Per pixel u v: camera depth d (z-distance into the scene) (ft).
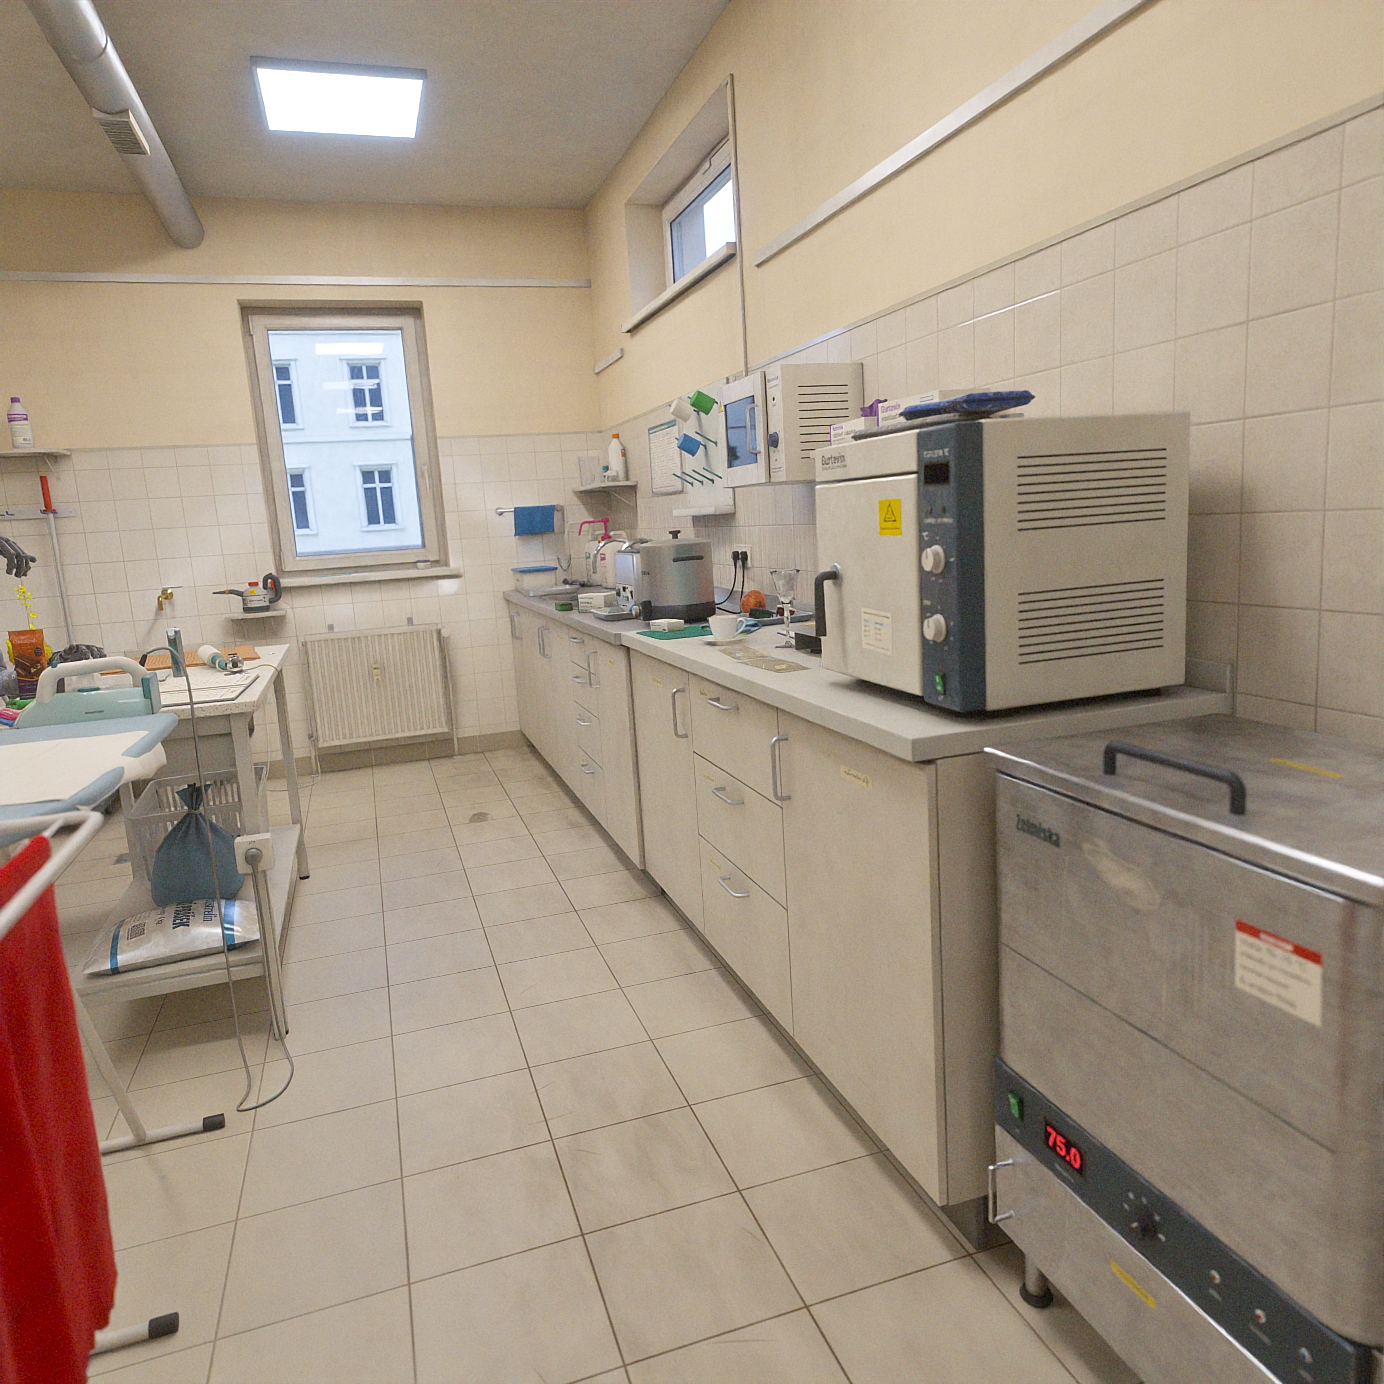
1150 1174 4.122
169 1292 5.753
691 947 9.782
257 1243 6.092
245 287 16.656
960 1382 4.832
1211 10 5.347
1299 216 4.991
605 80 12.897
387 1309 5.508
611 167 16.061
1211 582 5.730
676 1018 8.428
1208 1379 3.953
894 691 6.326
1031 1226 4.982
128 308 16.195
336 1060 8.126
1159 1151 4.056
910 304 8.343
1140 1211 4.175
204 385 16.668
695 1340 5.164
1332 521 4.994
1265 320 5.227
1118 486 5.320
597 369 18.307
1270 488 5.303
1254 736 4.772
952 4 7.408
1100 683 5.463
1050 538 5.238
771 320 11.009
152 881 9.485
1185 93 5.552
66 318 15.961
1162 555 5.470
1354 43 4.656
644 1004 8.705
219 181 15.660
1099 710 5.414
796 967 7.124
